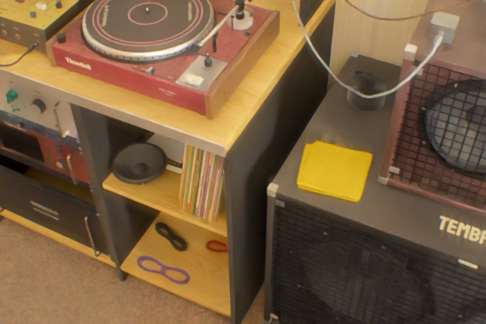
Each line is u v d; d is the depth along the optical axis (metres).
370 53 1.935
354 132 1.686
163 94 1.414
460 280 1.477
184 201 1.687
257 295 2.092
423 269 1.511
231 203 1.554
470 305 1.521
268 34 1.541
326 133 1.683
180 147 1.855
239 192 1.579
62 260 2.182
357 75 1.769
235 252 1.712
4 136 1.857
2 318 2.024
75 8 1.597
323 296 1.785
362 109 1.735
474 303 1.514
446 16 1.287
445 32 1.271
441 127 1.439
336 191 1.529
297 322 1.990
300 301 1.923
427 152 1.479
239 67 1.439
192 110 1.406
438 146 1.461
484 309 1.564
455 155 1.465
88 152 1.689
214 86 1.368
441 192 1.504
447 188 1.482
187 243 2.125
